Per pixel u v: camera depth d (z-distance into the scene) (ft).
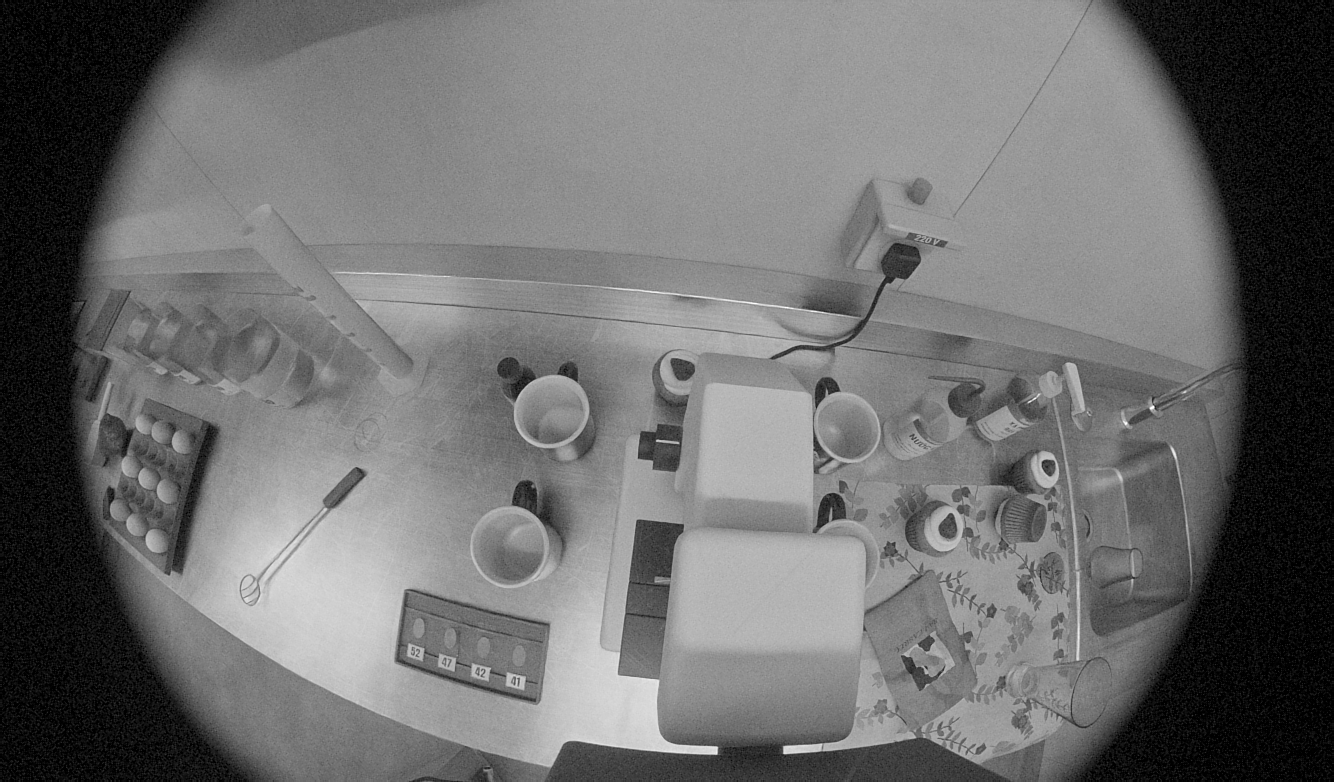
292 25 0.836
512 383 1.695
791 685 0.421
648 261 1.898
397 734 3.204
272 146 1.307
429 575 1.522
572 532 1.636
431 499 1.664
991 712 1.216
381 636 1.384
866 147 1.230
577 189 1.589
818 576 0.481
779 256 1.816
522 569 1.538
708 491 0.672
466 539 1.601
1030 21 0.666
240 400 1.811
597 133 1.337
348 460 1.714
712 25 0.948
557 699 1.337
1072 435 1.815
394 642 1.380
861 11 0.824
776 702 0.411
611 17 0.950
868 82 1.016
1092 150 0.922
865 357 2.009
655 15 0.937
